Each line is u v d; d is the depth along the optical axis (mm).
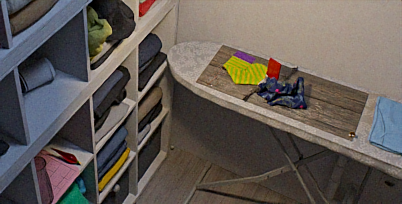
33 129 1737
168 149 3026
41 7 1515
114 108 2307
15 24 1450
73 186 2199
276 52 2354
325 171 2570
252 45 2406
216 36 2494
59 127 1813
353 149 1919
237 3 2329
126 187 2748
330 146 1970
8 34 1415
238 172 2926
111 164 2413
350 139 1951
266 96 2112
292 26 2237
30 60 2019
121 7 2043
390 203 2454
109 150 2330
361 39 2095
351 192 2499
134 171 2685
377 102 2061
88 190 2336
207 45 2418
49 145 2195
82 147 2171
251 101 2124
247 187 2869
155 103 2645
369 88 2192
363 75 2176
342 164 2406
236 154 2856
